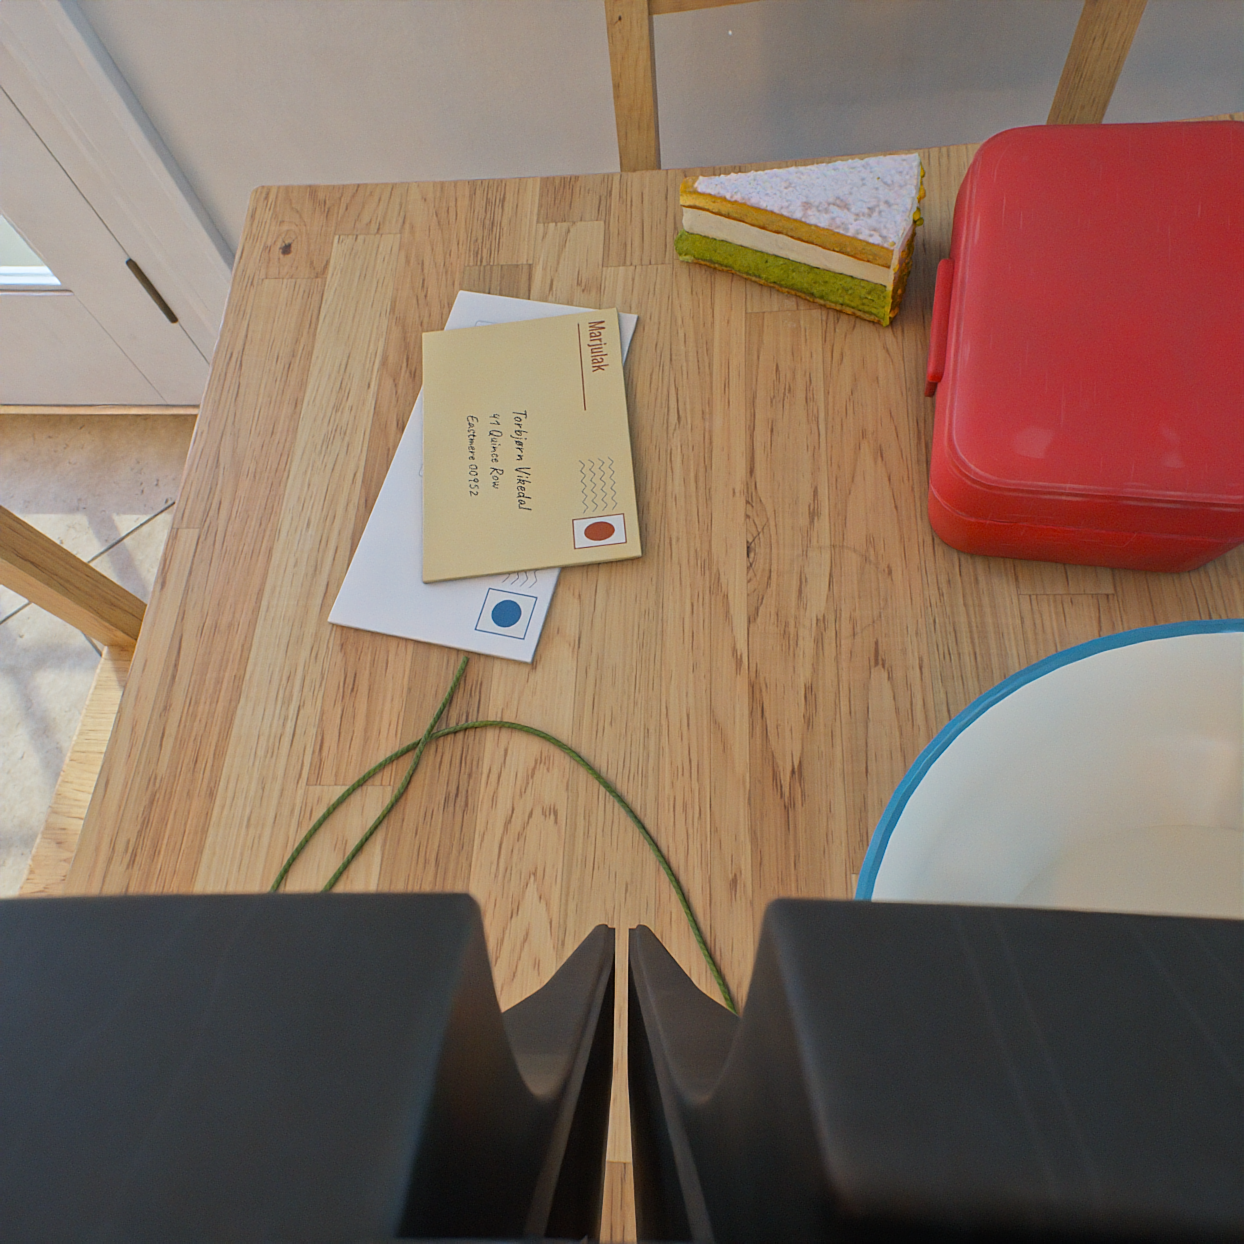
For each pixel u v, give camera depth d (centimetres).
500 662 49.6
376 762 48.1
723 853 44.4
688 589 50.2
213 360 60.0
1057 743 40.6
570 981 10.8
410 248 62.2
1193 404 43.0
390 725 48.8
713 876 44.1
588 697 48.3
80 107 108.1
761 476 52.6
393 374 58.2
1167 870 41.3
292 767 48.5
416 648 50.5
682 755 46.6
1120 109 104.7
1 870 129.0
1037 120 105.7
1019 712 38.4
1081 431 43.0
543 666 49.3
